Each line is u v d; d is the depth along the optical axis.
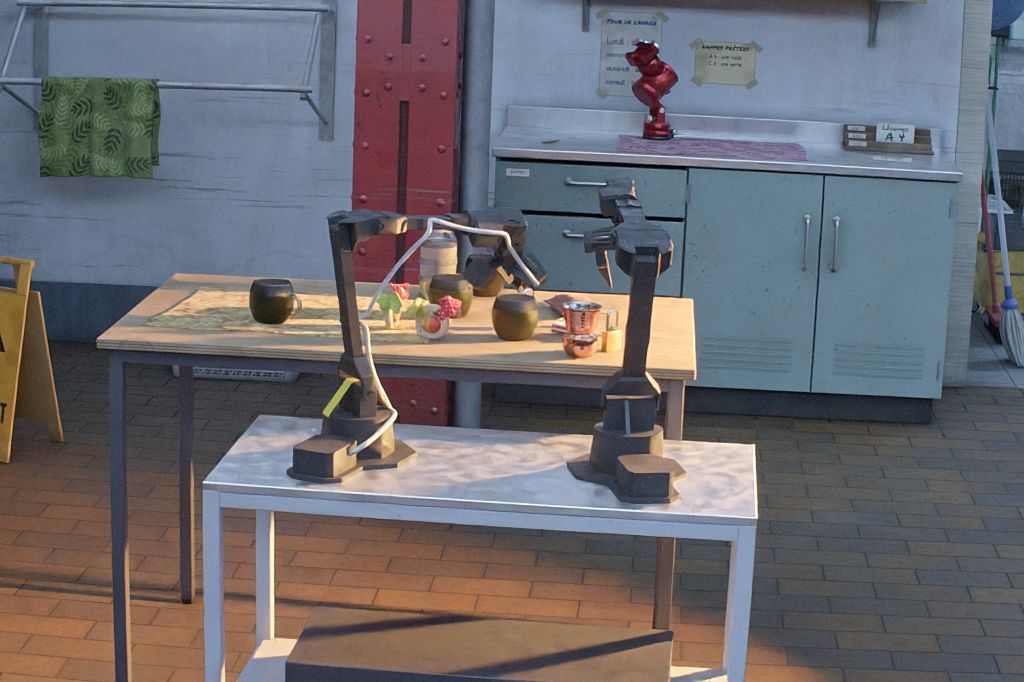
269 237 7.486
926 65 7.179
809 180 6.689
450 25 6.118
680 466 3.829
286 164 7.424
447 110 6.174
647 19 7.218
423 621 4.038
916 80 7.194
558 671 3.809
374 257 6.286
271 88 6.861
